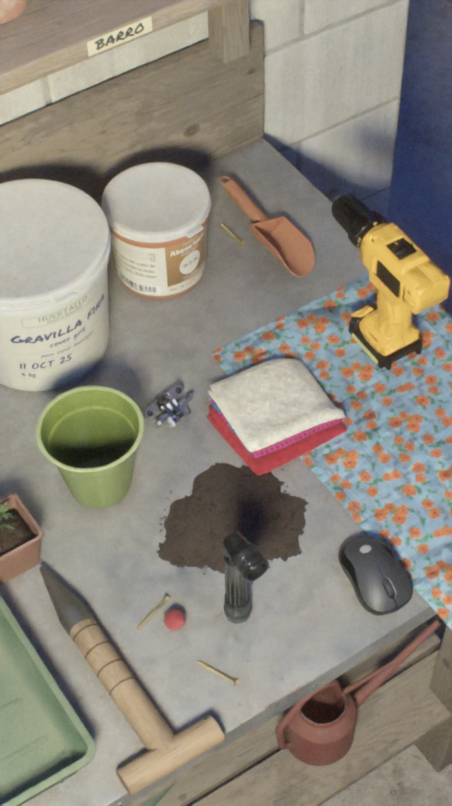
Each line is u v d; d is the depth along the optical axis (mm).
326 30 1839
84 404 1460
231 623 1384
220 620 1387
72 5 1219
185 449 1528
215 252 1725
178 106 1723
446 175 3081
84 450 1505
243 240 1738
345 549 1409
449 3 3521
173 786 1920
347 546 1411
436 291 1450
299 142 1983
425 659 2042
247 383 1554
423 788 2148
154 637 1376
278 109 1894
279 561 1431
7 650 1362
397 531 1449
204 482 1493
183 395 1578
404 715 1983
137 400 1575
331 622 1382
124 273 1662
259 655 1360
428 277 1448
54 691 1280
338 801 2139
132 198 1612
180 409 1552
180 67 1675
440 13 3491
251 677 1344
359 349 1615
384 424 1542
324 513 1468
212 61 1700
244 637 1374
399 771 2169
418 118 3213
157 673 1349
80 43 1182
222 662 1356
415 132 3180
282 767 1935
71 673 1351
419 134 3175
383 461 1509
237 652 1363
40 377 1561
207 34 1707
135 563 1433
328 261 1710
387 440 1527
